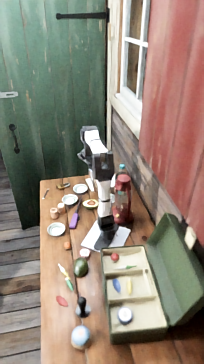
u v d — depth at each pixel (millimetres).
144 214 1445
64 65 1782
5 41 1500
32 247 2173
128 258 1112
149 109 989
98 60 1913
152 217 1437
